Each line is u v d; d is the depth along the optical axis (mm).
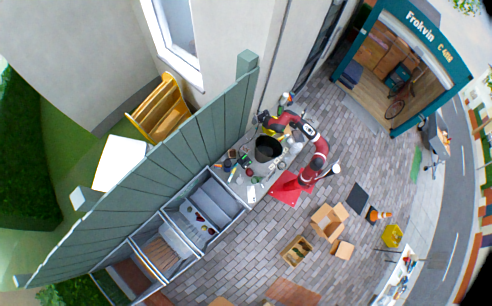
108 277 1279
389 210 2019
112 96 2367
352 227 1994
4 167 1080
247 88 1024
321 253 1875
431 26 791
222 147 1551
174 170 1050
